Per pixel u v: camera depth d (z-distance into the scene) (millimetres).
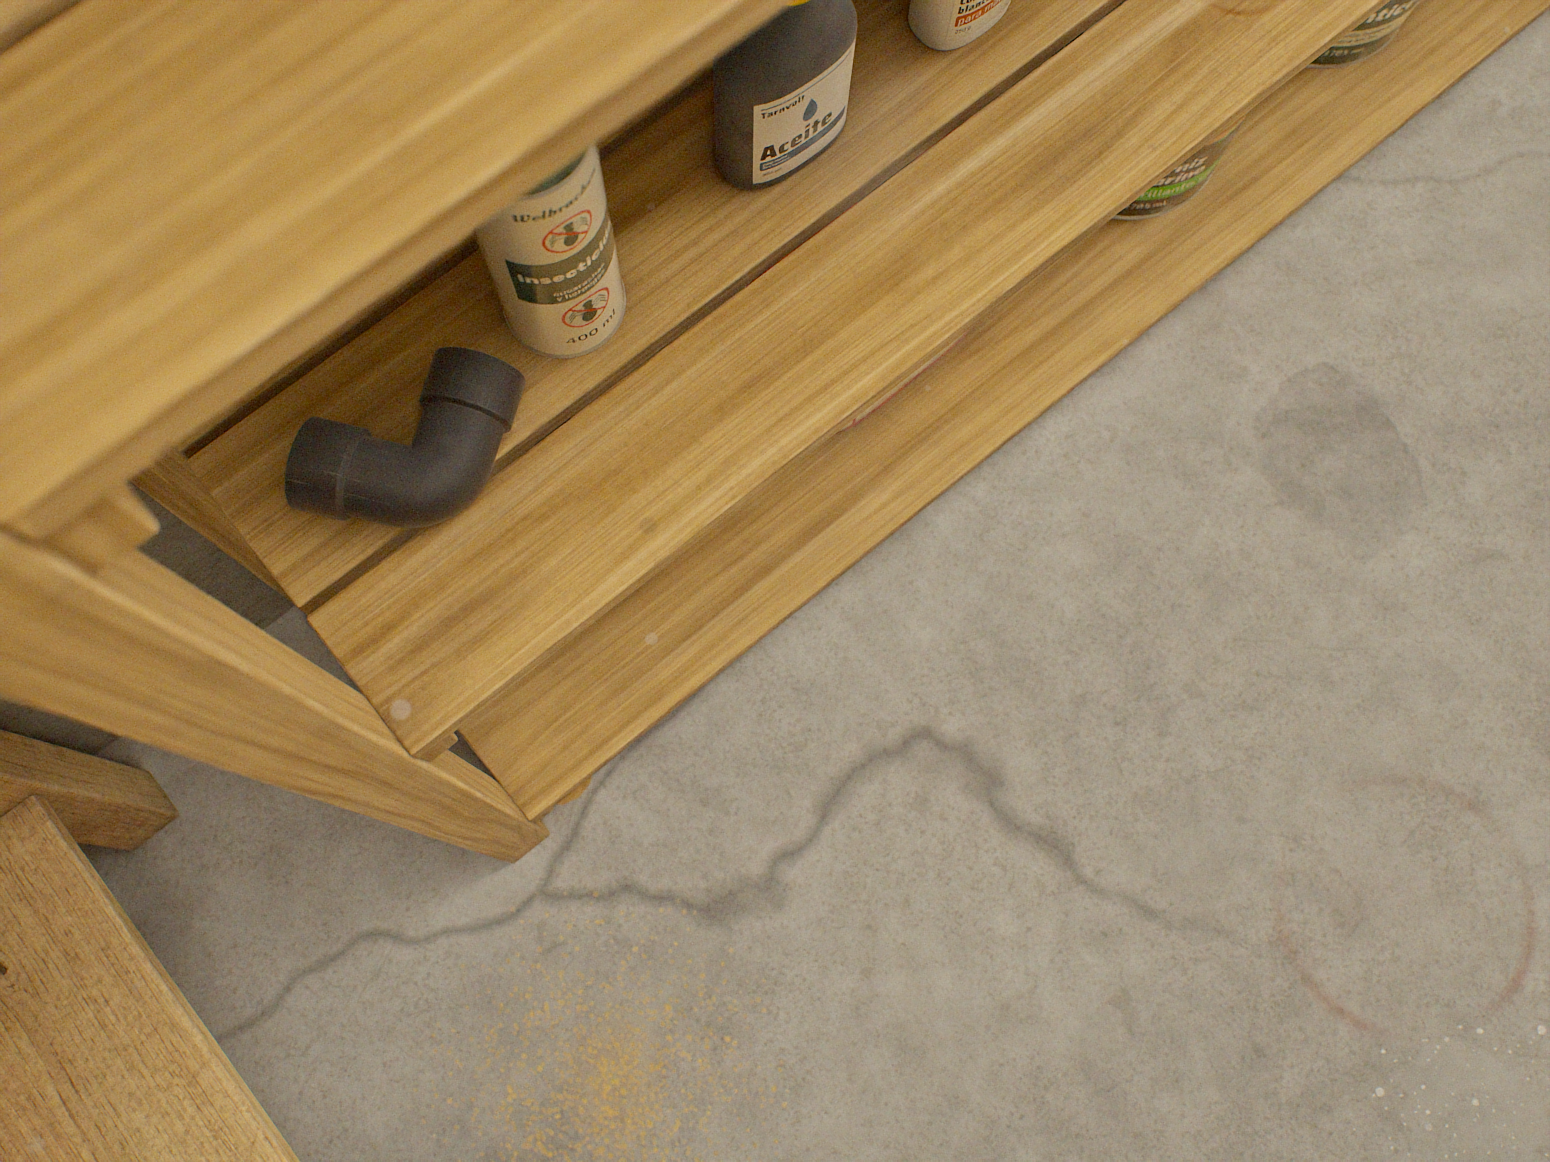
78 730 1227
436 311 793
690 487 770
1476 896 1272
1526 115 1450
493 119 353
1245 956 1259
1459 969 1257
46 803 1040
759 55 698
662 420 779
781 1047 1239
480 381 734
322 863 1273
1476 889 1273
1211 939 1262
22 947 1004
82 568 377
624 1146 1219
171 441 349
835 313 794
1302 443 1369
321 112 353
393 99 354
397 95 354
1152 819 1286
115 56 356
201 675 475
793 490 1209
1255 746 1301
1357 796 1291
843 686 1312
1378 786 1294
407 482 724
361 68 356
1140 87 827
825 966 1255
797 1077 1234
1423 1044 1242
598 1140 1221
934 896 1269
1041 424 1372
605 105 359
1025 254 803
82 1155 972
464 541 763
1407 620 1329
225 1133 976
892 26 836
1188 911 1267
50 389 336
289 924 1261
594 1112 1226
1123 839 1282
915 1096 1230
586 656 1175
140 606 411
